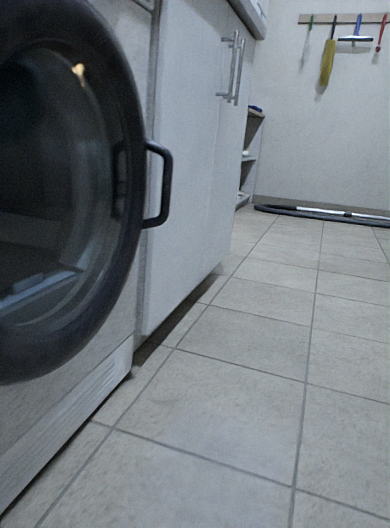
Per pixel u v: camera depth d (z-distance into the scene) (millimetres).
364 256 2167
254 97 3473
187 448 733
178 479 666
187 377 944
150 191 823
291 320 1302
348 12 3099
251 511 621
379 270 1937
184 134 914
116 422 784
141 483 652
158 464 692
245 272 1734
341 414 866
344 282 1719
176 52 792
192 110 937
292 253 2104
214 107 1097
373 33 3081
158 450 723
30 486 629
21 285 562
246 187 3658
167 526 585
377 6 3034
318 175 3465
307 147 3437
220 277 1645
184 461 704
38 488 627
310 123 3383
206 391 900
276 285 1612
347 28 3127
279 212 3215
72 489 630
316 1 3148
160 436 756
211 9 936
